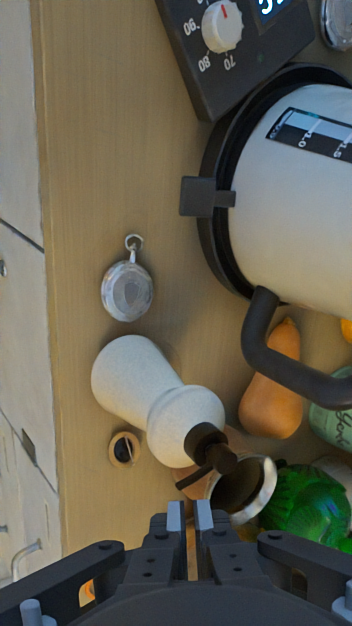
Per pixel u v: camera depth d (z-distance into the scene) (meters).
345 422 0.633
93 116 0.376
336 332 0.621
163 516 0.216
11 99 0.406
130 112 0.387
